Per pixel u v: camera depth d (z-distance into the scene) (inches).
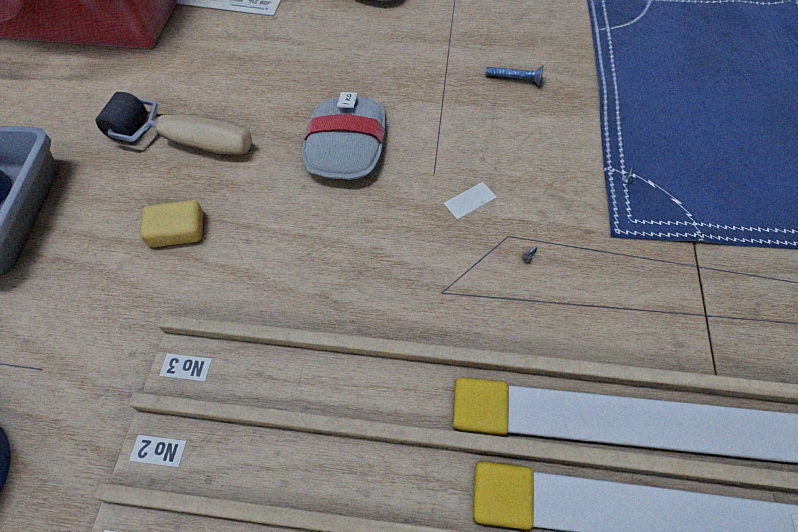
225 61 26.50
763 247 20.78
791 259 20.50
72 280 20.55
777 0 27.86
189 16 28.26
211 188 22.63
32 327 19.61
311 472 16.55
